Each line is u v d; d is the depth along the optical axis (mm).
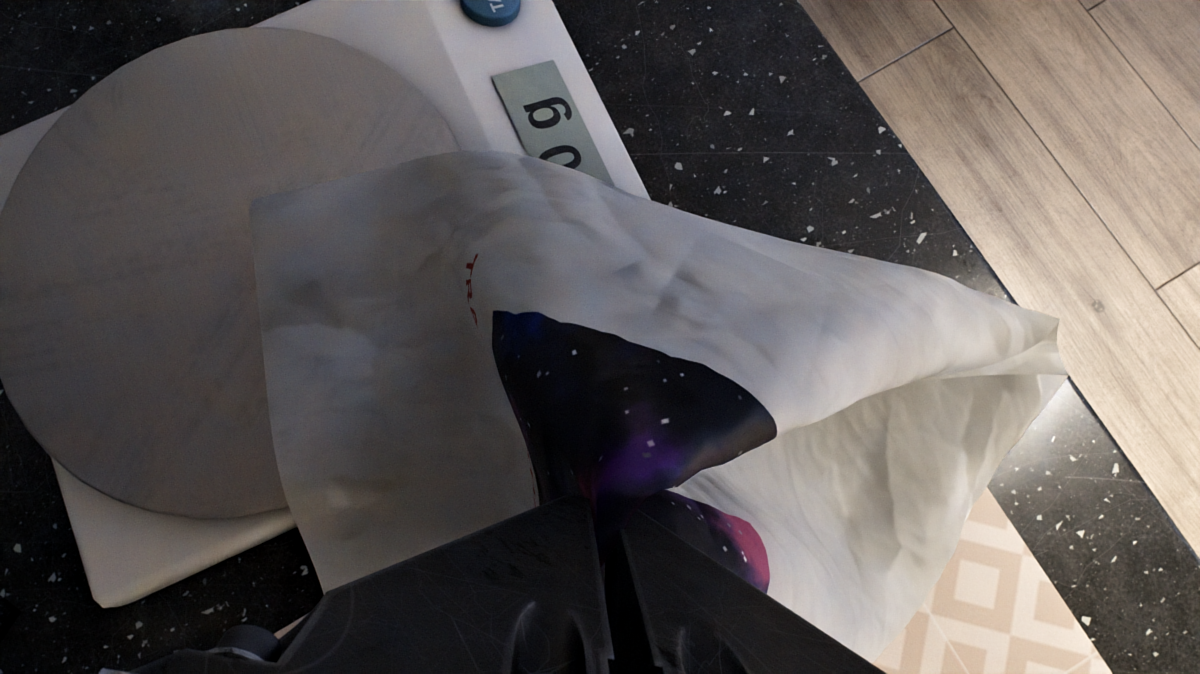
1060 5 1245
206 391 214
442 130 226
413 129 226
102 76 273
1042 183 1189
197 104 231
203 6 277
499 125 239
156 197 225
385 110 228
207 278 220
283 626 234
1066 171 1191
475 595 73
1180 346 1132
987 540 229
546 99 244
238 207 224
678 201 255
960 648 223
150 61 234
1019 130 1207
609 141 246
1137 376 1126
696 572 94
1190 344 1132
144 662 234
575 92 249
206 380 214
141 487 209
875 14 1255
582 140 243
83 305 220
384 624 64
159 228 223
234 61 233
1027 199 1185
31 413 214
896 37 1246
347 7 247
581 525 102
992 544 229
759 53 264
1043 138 1203
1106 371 1129
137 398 214
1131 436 1110
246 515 217
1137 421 1114
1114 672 222
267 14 275
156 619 236
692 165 257
